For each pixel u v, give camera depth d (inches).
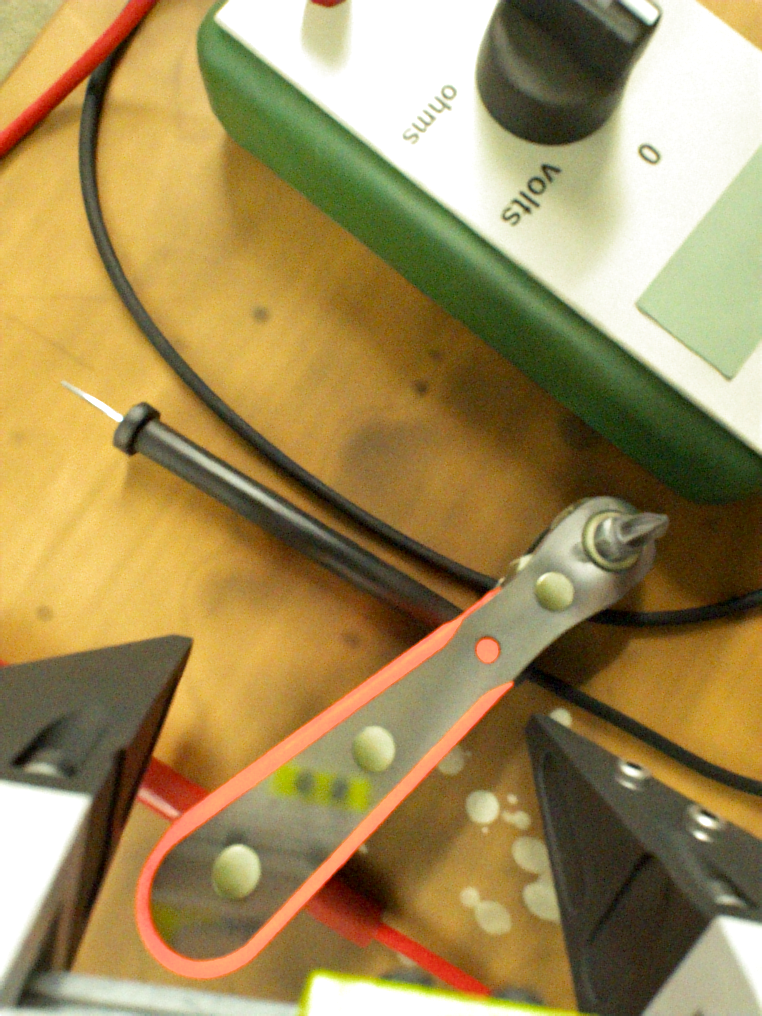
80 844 2.87
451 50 5.30
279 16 5.25
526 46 4.82
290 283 6.40
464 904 5.90
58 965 3.13
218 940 4.47
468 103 5.26
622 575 5.68
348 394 6.32
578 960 4.23
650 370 5.21
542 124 5.00
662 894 3.67
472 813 5.95
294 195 6.50
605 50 4.57
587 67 4.80
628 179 5.27
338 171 5.45
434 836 5.94
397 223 5.47
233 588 6.08
